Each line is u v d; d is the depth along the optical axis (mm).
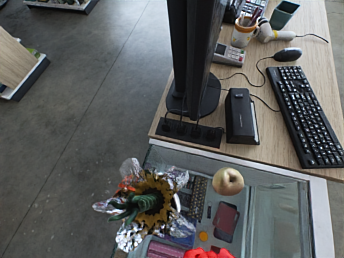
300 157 477
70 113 1805
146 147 1554
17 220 1368
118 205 248
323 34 704
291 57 636
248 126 459
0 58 1695
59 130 1721
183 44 398
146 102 1780
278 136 526
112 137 1631
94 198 1391
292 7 686
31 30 2562
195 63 222
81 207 1368
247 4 773
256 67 658
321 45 678
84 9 2545
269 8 813
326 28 718
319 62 641
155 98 1793
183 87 564
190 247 711
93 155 1564
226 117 549
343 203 1224
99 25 2480
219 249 729
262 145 518
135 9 2586
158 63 2022
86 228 1296
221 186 414
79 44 2322
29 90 2010
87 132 1681
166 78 1904
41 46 2370
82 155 1574
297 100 551
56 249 1253
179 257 695
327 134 495
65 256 1228
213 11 158
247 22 665
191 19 181
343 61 1792
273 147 512
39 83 2049
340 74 1722
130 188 356
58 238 1283
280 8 714
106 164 1514
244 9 758
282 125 541
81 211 1354
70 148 1618
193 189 764
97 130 1681
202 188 750
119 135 1634
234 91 514
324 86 592
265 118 558
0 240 1313
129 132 1639
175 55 438
